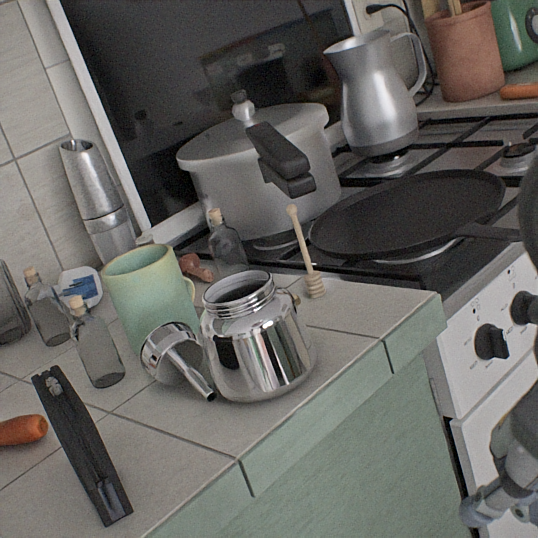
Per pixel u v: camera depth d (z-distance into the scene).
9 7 1.181
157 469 0.734
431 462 0.967
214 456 0.726
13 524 0.725
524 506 0.462
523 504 0.462
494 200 1.052
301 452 0.759
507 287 1.013
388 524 0.922
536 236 0.337
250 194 1.169
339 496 0.864
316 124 1.173
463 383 0.967
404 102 1.377
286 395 0.782
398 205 1.141
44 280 1.248
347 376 0.793
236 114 1.217
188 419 0.797
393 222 1.089
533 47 1.621
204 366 0.888
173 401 0.838
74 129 1.263
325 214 1.177
